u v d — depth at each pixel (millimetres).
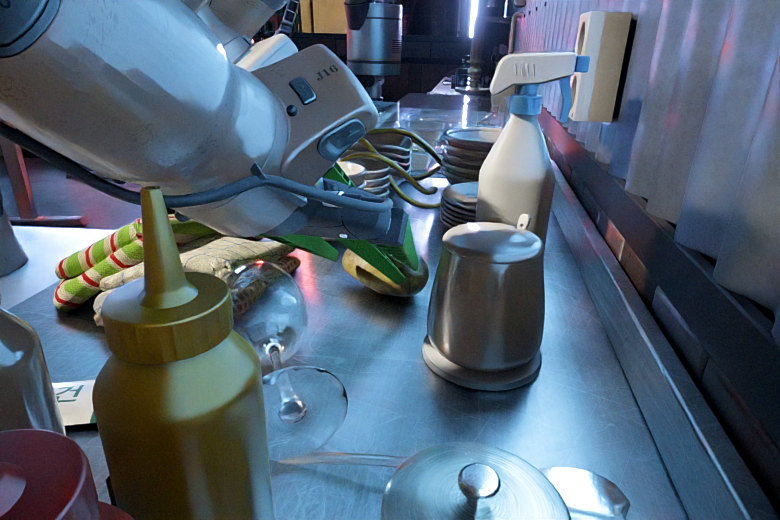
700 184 379
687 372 356
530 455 348
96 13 179
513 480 232
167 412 184
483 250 386
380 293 563
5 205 3484
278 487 318
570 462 343
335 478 325
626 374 430
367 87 3389
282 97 300
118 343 183
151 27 197
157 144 220
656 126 498
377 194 784
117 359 192
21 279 809
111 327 181
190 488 196
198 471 195
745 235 314
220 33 444
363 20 3110
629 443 361
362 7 3063
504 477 233
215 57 231
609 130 653
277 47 420
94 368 424
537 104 543
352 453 331
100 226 3161
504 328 393
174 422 184
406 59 4301
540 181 561
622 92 628
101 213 3386
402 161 906
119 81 193
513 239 403
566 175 876
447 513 214
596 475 322
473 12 4096
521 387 416
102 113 197
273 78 307
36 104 186
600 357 459
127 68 193
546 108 1212
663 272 424
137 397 184
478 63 2554
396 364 441
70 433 355
